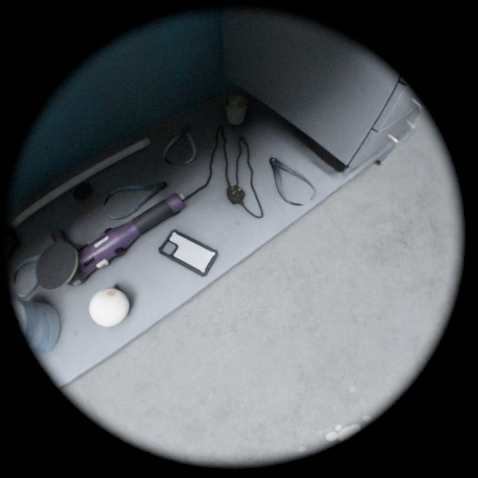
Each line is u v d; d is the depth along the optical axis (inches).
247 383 22.19
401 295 26.30
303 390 21.78
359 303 25.98
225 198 25.33
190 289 20.60
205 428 20.05
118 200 25.17
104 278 20.95
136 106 29.07
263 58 22.87
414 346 23.26
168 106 32.42
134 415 20.32
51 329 17.15
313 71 19.06
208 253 21.75
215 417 20.60
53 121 22.65
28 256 21.80
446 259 28.48
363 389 21.50
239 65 26.76
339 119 20.17
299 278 27.46
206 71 31.44
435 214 32.15
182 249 21.93
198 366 22.93
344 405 20.84
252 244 22.72
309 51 17.88
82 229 23.41
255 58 23.81
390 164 36.86
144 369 22.61
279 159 28.17
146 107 30.20
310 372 22.61
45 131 22.77
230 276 27.53
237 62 26.67
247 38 22.54
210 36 26.91
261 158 28.21
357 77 15.96
